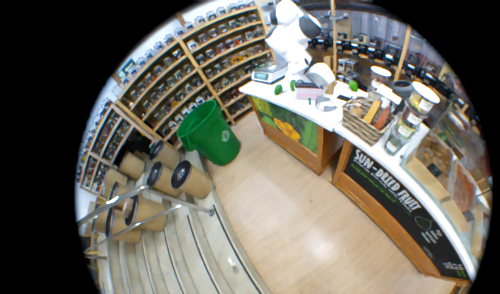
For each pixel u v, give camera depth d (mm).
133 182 1275
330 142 1036
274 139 1632
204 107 1367
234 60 1213
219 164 1795
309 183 1464
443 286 606
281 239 1326
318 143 957
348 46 882
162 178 1088
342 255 1145
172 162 1493
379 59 791
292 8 196
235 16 711
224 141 1504
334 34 835
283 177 1556
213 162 1794
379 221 1048
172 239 1093
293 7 191
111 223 540
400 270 921
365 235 1154
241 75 1474
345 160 893
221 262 1184
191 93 1238
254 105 1263
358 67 1329
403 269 913
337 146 1229
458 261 304
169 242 1012
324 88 429
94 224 419
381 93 434
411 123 319
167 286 831
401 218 748
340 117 676
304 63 296
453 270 354
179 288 806
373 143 547
